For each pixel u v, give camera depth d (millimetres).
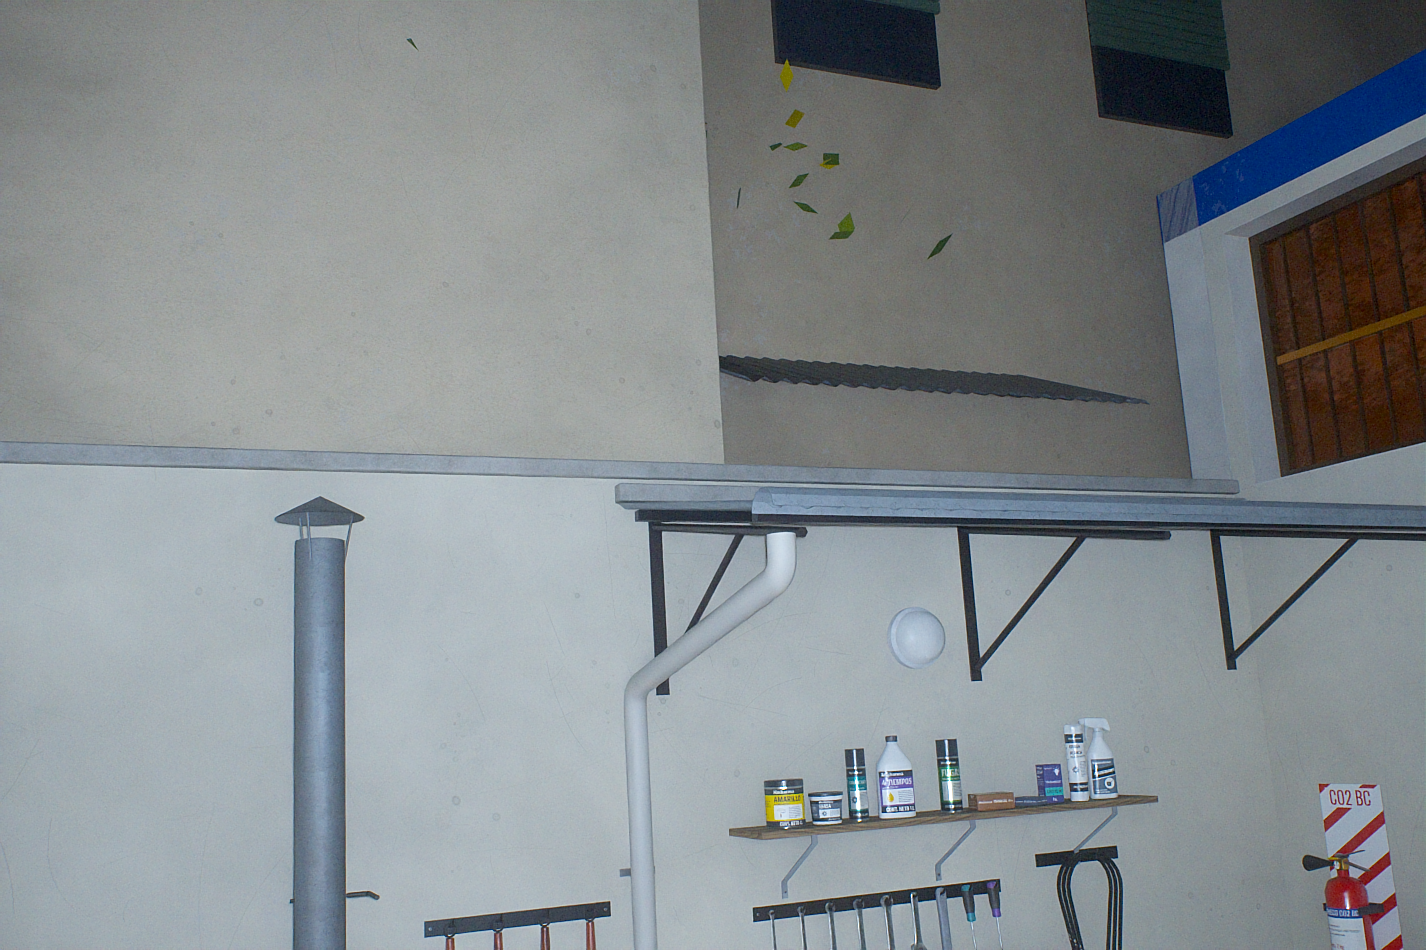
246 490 3419
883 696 4051
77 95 3651
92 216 3606
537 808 3562
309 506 2861
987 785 4138
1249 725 4608
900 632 4051
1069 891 4089
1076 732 4112
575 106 4264
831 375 4747
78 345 3529
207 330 3670
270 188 3816
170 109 3745
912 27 5872
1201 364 4951
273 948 3238
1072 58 6279
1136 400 5058
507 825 3521
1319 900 4406
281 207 3819
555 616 3684
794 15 5626
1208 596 4646
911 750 4054
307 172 3869
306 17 3959
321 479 3500
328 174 3893
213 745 3272
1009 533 4040
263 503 3429
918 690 4104
